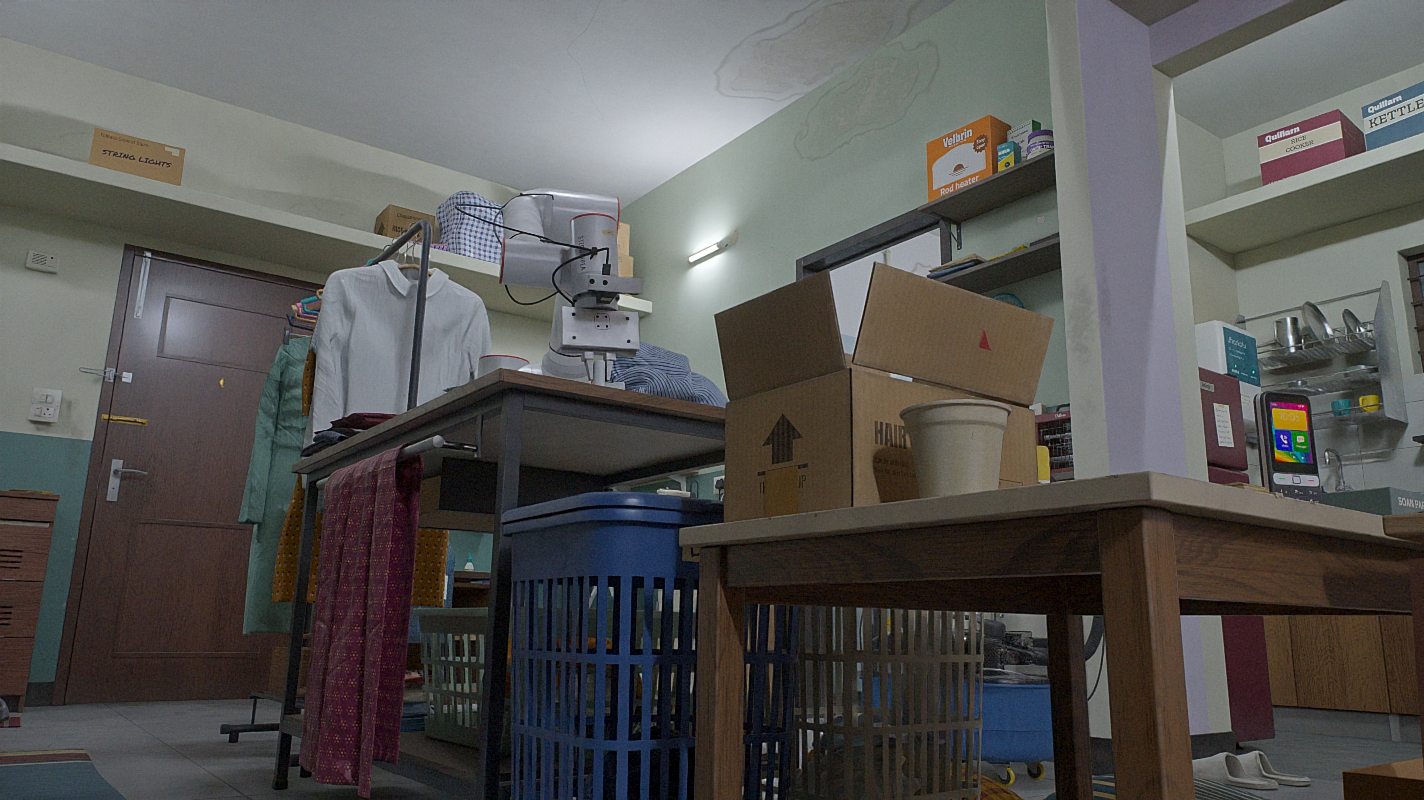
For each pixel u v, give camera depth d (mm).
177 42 4537
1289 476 938
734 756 956
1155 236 3165
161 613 4514
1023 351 1022
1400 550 880
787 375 959
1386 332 4379
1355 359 4571
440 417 1714
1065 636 1306
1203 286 4854
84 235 4583
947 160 3807
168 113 4889
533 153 5541
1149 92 3303
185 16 4340
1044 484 674
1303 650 4020
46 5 4280
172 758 2689
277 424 3367
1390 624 3787
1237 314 5022
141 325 4660
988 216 3823
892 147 4317
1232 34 3160
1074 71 3081
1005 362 1010
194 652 4564
